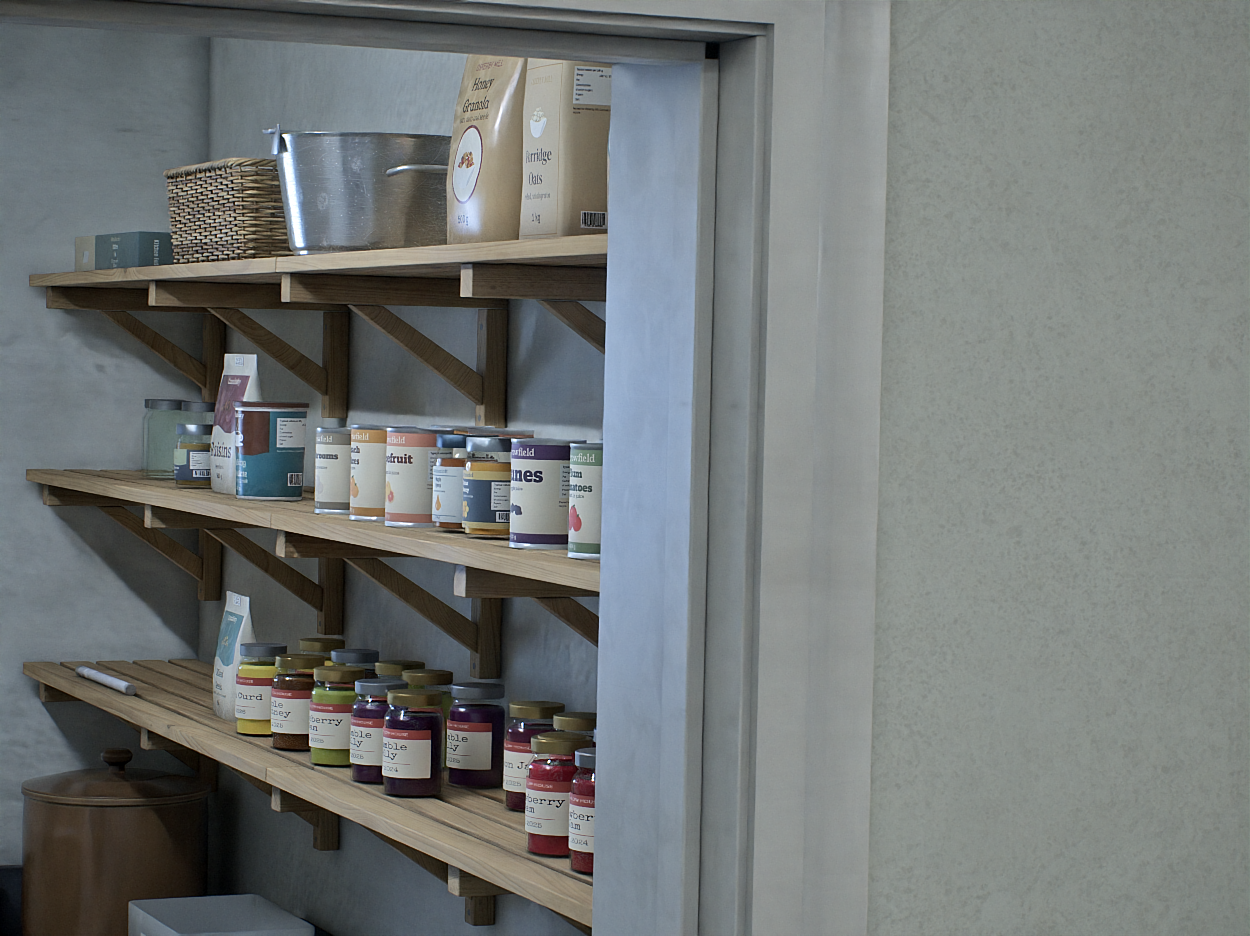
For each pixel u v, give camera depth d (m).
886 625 1.754
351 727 3.502
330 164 3.468
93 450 4.818
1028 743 1.796
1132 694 1.825
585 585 2.750
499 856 3.004
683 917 1.760
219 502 3.825
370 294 3.622
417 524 3.367
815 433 1.717
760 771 1.713
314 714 3.628
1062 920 1.811
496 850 3.040
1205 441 1.838
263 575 4.588
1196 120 1.826
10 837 4.790
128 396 4.837
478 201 3.226
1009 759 1.792
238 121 4.720
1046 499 1.794
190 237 4.022
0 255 4.745
